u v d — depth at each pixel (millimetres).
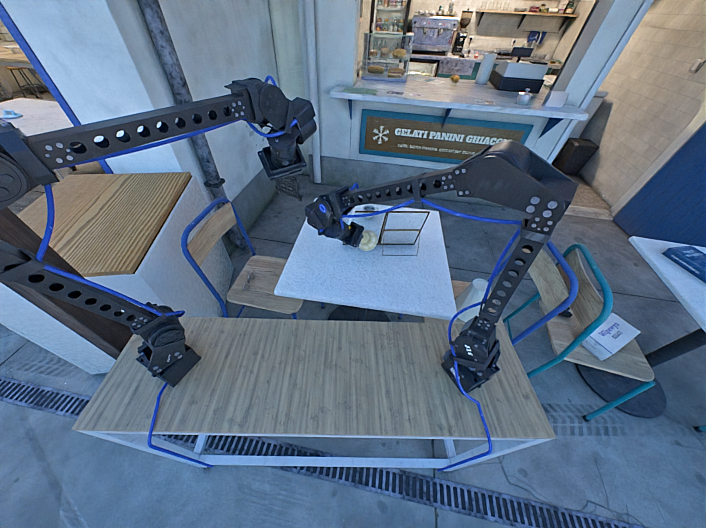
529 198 343
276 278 1333
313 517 1046
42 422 1240
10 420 1241
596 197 2959
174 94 1303
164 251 1088
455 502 1092
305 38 1997
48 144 316
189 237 1315
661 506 1107
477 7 4176
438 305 899
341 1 1870
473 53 4568
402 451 1211
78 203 1170
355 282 959
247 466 1152
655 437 1288
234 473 1133
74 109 1314
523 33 4289
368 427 600
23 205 2457
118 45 1071
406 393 656
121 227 1064
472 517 1062
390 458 1080
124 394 631
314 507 1066
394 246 1109
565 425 1312
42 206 1144
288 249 2160
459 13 4260
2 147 292
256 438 1224
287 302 1230
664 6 2581
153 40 1153
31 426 1227
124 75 1151
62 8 1014
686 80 2274
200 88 1501
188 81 1409
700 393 1448
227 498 1076
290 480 1123
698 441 1283
